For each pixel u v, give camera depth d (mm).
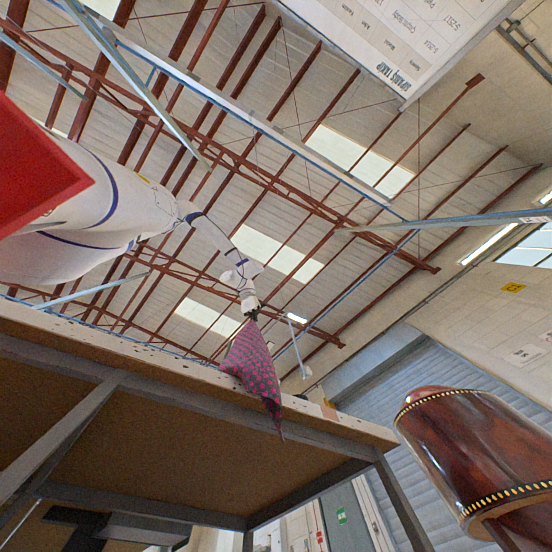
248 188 4331
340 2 739
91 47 3337
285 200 4329
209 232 816
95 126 3818
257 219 4509
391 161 3933
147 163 4210
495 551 1610
